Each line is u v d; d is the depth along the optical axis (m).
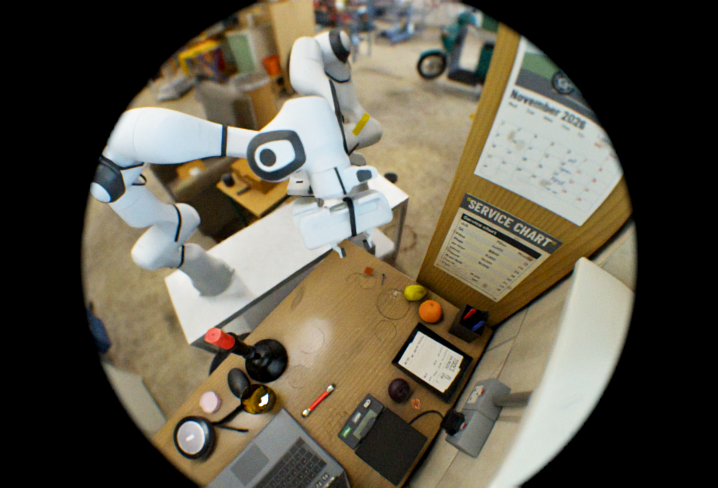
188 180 1.413
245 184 1.426
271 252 1.094
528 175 0.380
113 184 0.414
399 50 4.311
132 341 1.476
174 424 0.618
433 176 2.233
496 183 0.430
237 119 1.415
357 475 0.560
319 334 0.762
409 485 0.552
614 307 0.332
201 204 1.519
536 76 0.272
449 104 3.006
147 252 0.661
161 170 1.633
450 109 2.930
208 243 1.904
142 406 1.086
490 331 0.746
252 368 0.650
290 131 0.393
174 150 0.406
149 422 1.022
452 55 2.847
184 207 0.742
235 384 0.654
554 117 0.295
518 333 0.580
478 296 0.712
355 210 0.499
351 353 0.728
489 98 0.339
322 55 0.709
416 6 5.466
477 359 0.705
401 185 2.179
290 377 0.696
